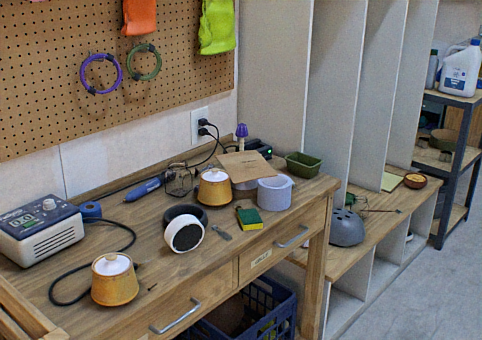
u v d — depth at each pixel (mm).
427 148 3010
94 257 1318
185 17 1647
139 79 1519
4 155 1317
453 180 2721
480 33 4206
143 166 1734
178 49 1666
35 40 1288
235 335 2076
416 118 2714
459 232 3093
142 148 1706
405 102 2727
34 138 1368
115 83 1443
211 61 1801
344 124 2155
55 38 1328
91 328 1086
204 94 1824
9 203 1393
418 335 2301
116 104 1543
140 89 1596
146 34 1483
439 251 2908
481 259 2840
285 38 1755
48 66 1337
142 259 1314
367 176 2610
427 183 2707
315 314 1981
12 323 1128
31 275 1244
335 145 2221
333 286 2496
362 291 2380
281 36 1764
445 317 2410
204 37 1668
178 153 1845
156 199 1600
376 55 2363
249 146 1871
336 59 2080
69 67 1385
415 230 2935
